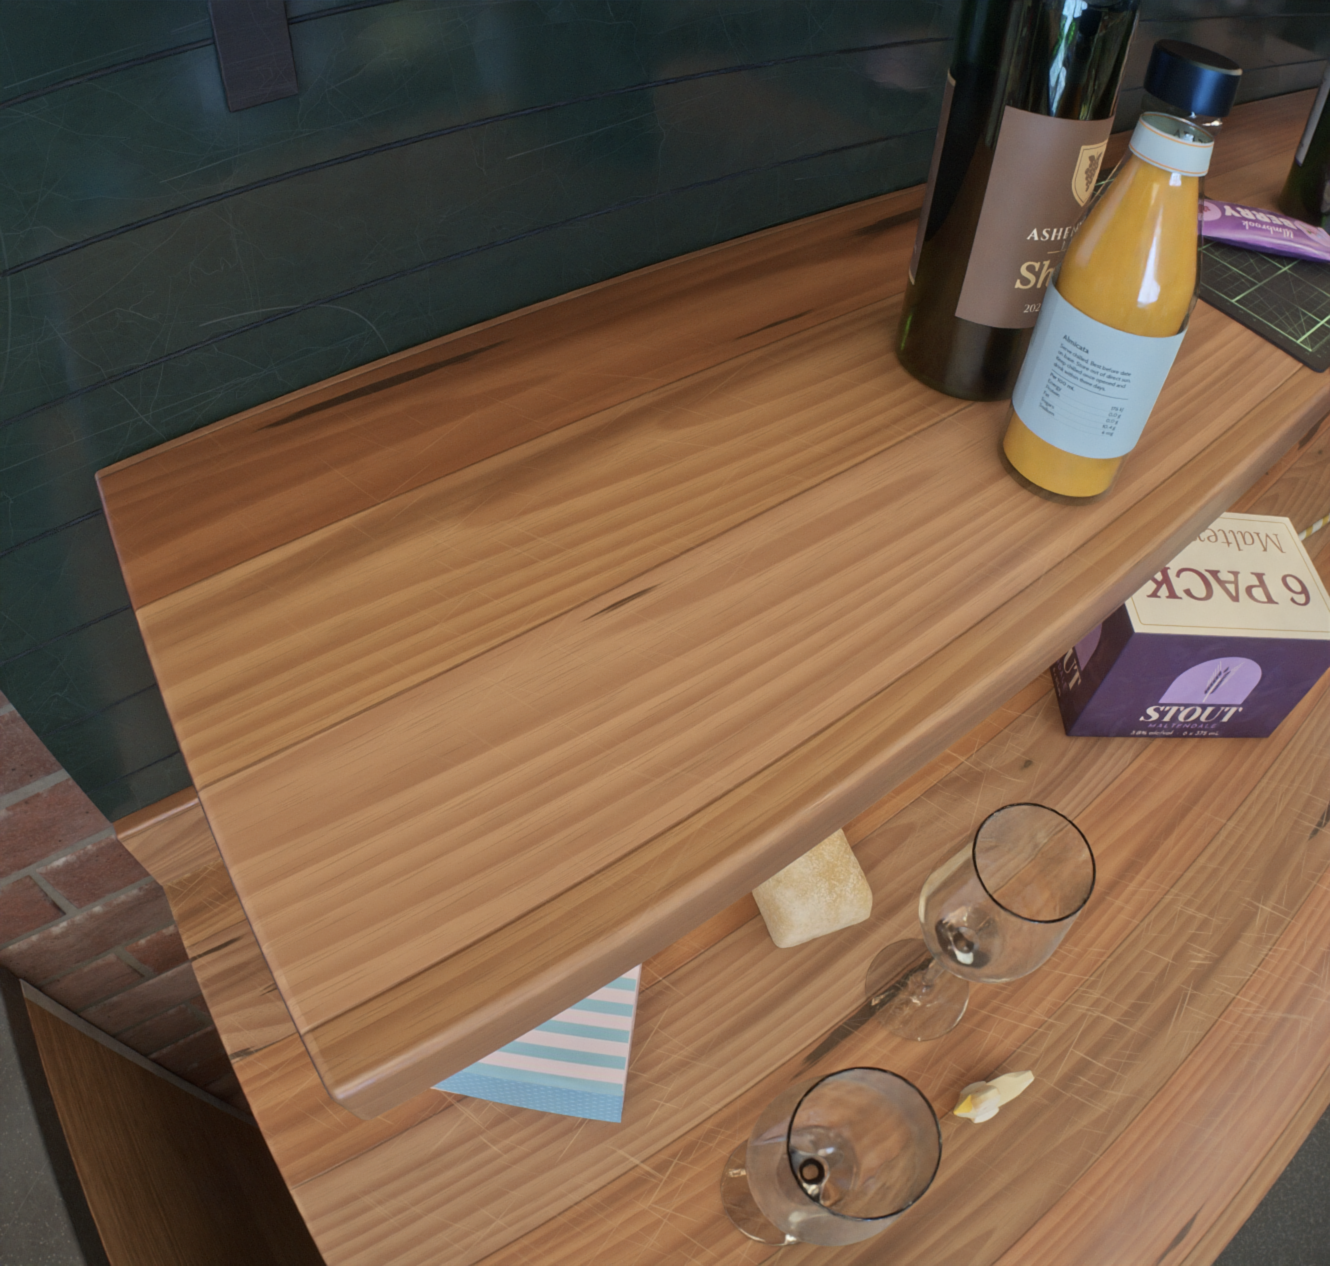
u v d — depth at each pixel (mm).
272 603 334
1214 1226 399
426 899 253
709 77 452
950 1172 449
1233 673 595
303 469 387
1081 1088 477
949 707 299
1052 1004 519
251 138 344
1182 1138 443
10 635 413
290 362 421
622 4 398
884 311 475
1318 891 551
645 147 459
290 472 386
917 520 363
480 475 383
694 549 352
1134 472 384
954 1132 466
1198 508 368
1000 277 369
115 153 315
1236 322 483
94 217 326
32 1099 485
